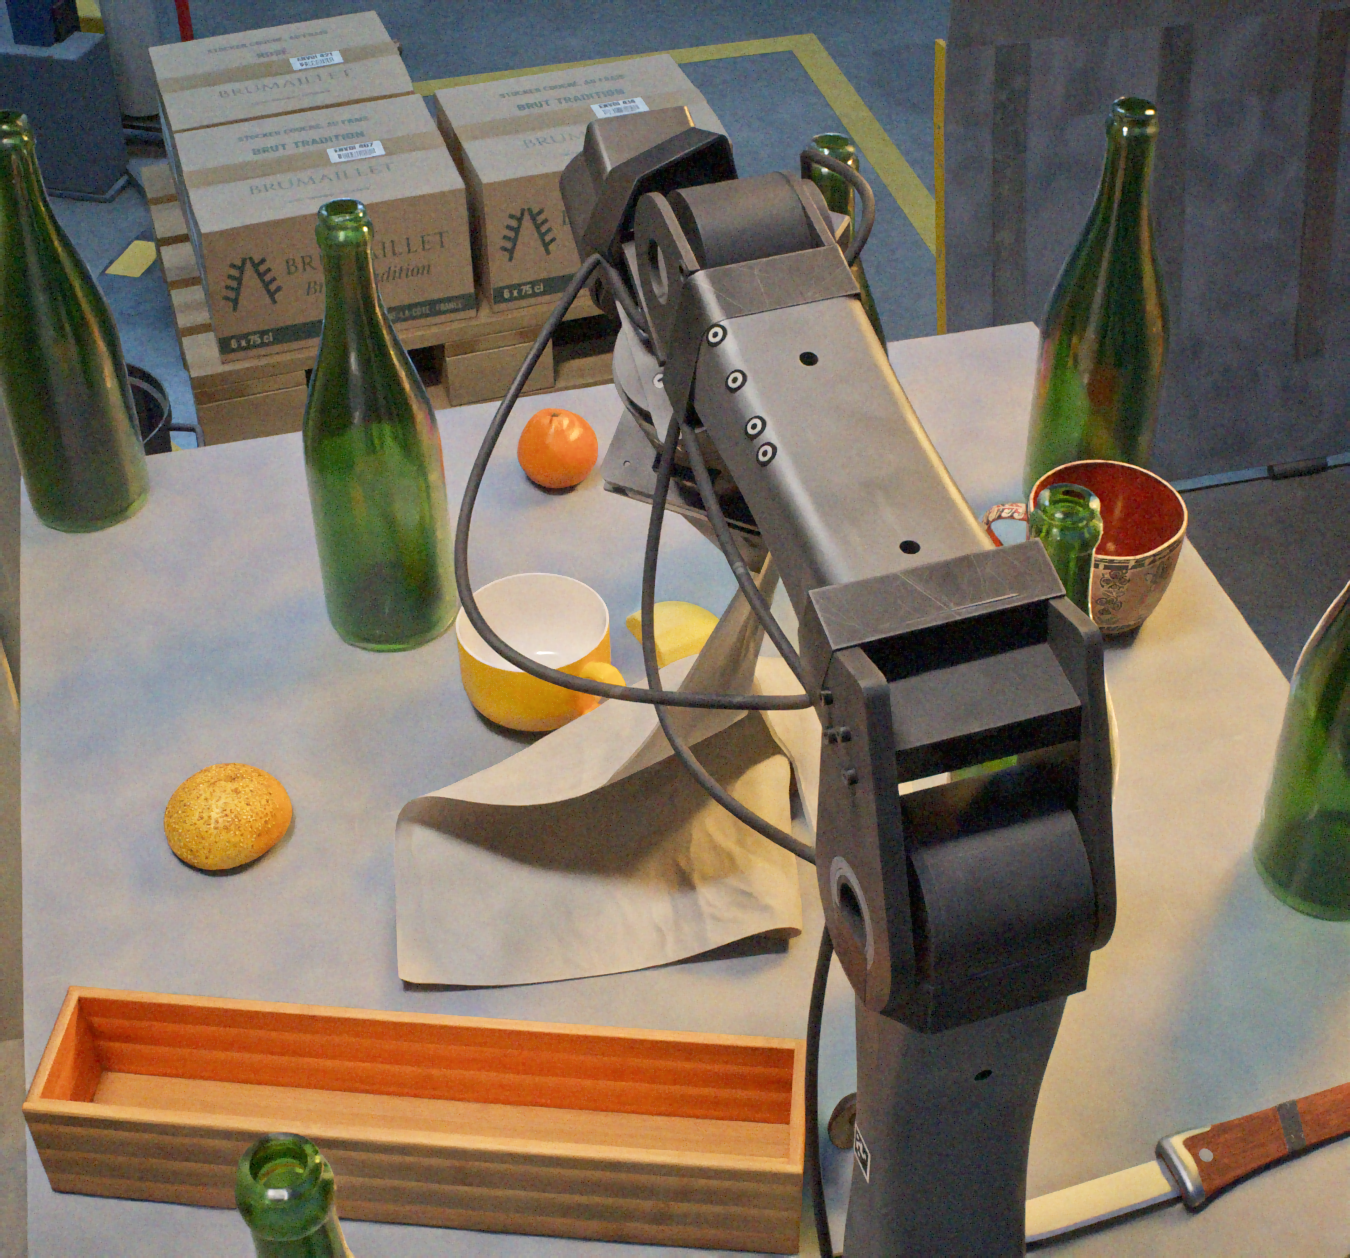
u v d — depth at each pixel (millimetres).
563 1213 982
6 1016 2030
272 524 1442
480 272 2694
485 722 1281
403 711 1291
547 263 2645
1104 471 1332
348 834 1210
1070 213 2476
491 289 2645
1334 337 2635
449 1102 1051
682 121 835
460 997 1114
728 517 902
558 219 2609
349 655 1333
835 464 668
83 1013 1038
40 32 3244
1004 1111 712
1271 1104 1044
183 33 3378
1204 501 2687
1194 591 1360
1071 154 2441
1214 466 2684
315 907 1167
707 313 707
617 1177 958
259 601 1377
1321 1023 1083
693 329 714
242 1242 998
